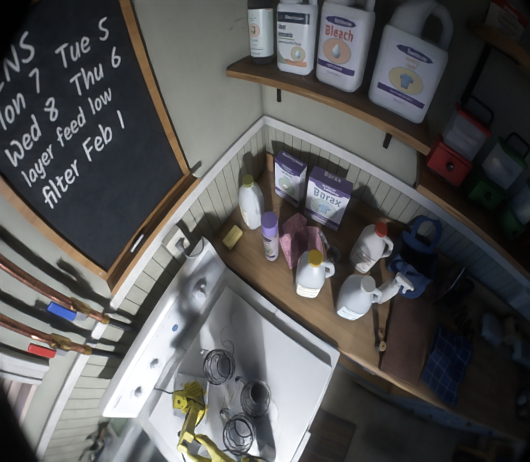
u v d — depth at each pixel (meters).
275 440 0.467
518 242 0.310
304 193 0.988
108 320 0.392
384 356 0.593
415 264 0.781
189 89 0.460
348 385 1.247
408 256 0.799
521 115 0.234
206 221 0.766
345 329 0.665
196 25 0.380
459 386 0.493
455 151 0.352
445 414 0.603
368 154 0.676
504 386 0.421
